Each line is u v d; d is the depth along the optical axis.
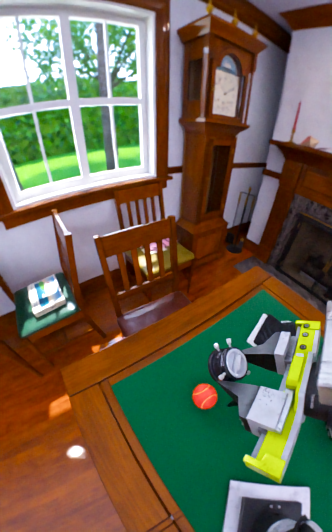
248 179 2.092
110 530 0.561
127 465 0.343
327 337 0.114
